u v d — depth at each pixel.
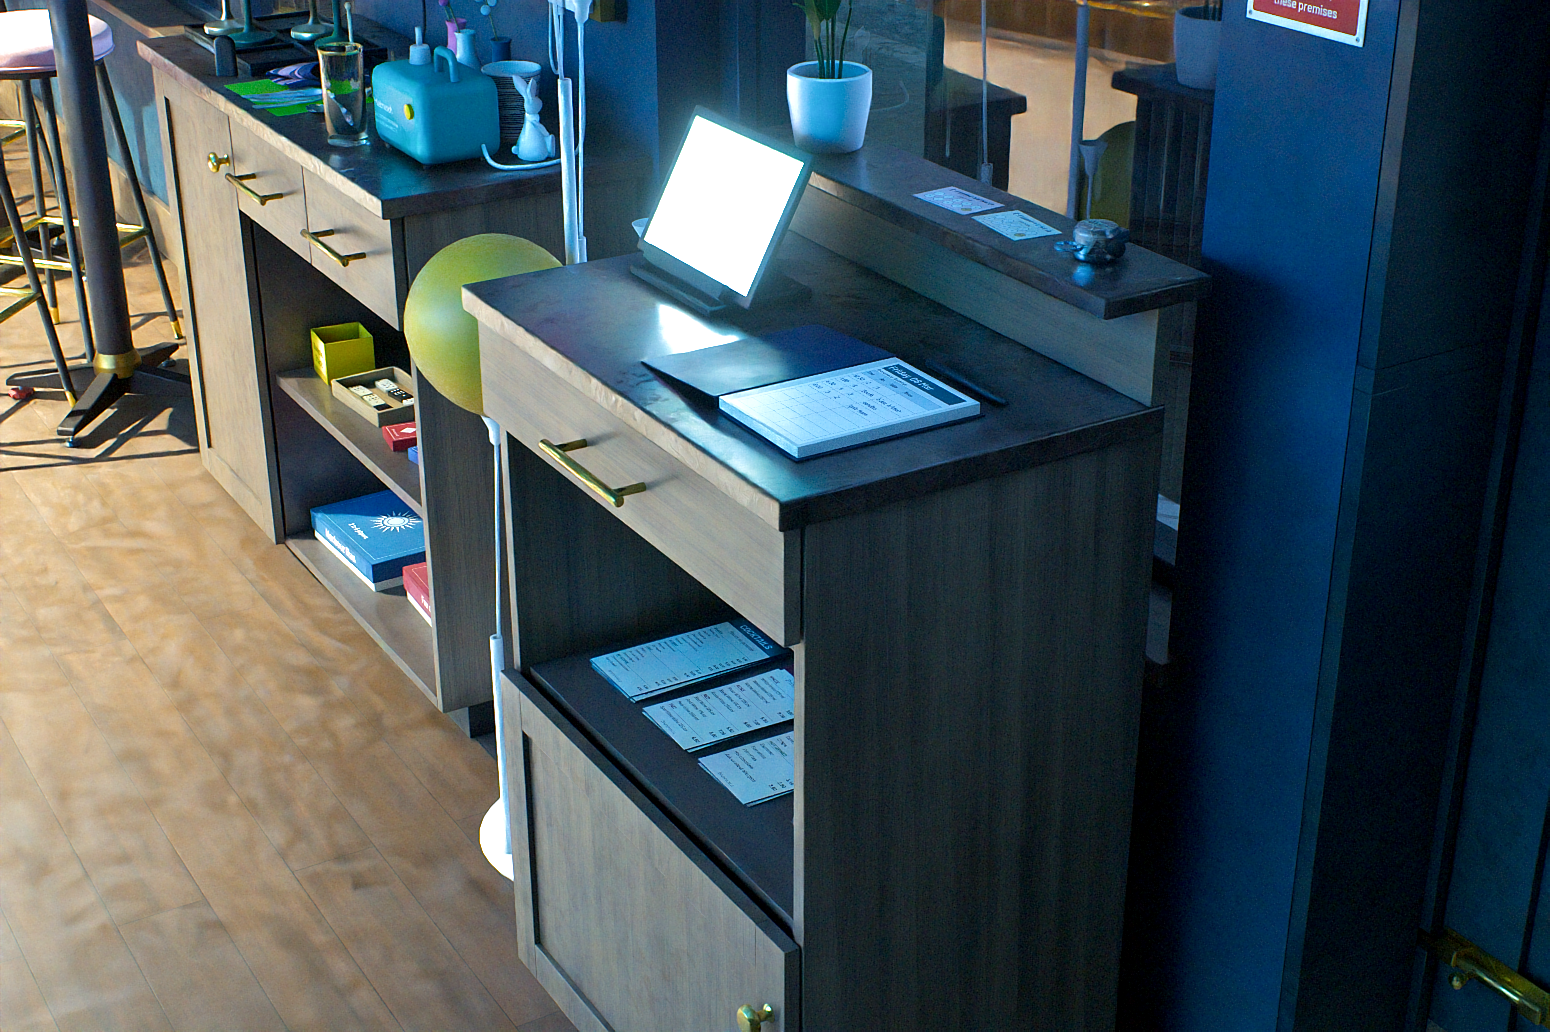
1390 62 1.891
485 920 2.960
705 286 2.299
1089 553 2.090
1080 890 2.268
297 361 3.750
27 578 3.912
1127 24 2.380
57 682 3.565
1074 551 2.078
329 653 3.652
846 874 2.077
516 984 2.832
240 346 3.800
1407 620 2.154
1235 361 2.153
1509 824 2.244
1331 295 2.017
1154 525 2.127
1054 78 2.511
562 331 2.243
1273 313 2.090
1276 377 2.107
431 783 3.279
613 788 2.357
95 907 2.990
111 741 3.393
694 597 2.675
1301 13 1.967
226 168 3.603
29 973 2.856
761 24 3.052
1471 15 1.885
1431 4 1.855
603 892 2.474
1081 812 2.223
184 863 3.087
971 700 2.079
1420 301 1.988
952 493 1.968
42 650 3.665
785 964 2.082
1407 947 2.369
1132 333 2.045
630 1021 2.491
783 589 1.910
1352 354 2.011
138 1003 2.798
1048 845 2.215
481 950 2.899
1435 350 2.025
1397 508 2.081
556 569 2.552
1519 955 2.274
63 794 3.254
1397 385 2.015
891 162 2.375
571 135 2.715
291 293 3.698
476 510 3.225
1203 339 2.187
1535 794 2.203
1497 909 2.286
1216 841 2.354
